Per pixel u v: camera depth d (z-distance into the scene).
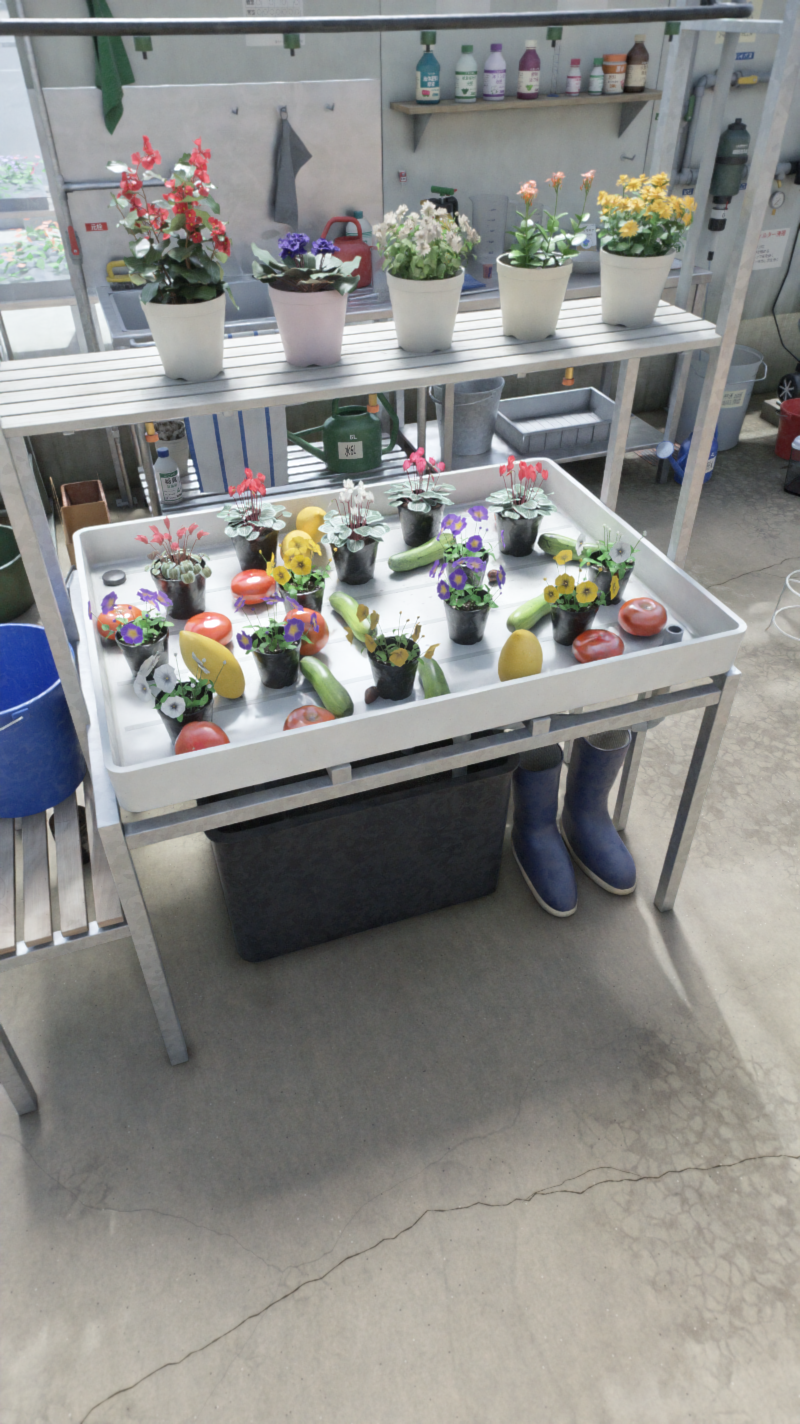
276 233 3.194
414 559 1.820
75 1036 1.759
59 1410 1.308
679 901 2.005
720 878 2.056
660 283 1.455
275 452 2.958
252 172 3.060
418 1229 1.482
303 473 3.391
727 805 2.239
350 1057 1.718
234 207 3.103
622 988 1.832
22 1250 1.468
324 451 3.351
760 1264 1.444
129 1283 1.428
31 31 1.055
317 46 2.913
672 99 1.455
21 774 1.527
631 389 1.747
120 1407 1.309
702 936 1.931
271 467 2.983
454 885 1.949
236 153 3.013
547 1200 1.516
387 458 3.473
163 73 2.822
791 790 2.280
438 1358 1.348
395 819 1.747
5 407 1.225
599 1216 1.497
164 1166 1.565
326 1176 1.549
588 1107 1.639
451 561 1.745
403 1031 1.759
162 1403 1.311
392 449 3.432
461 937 1.931
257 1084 1.678
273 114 2.984
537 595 1.762
